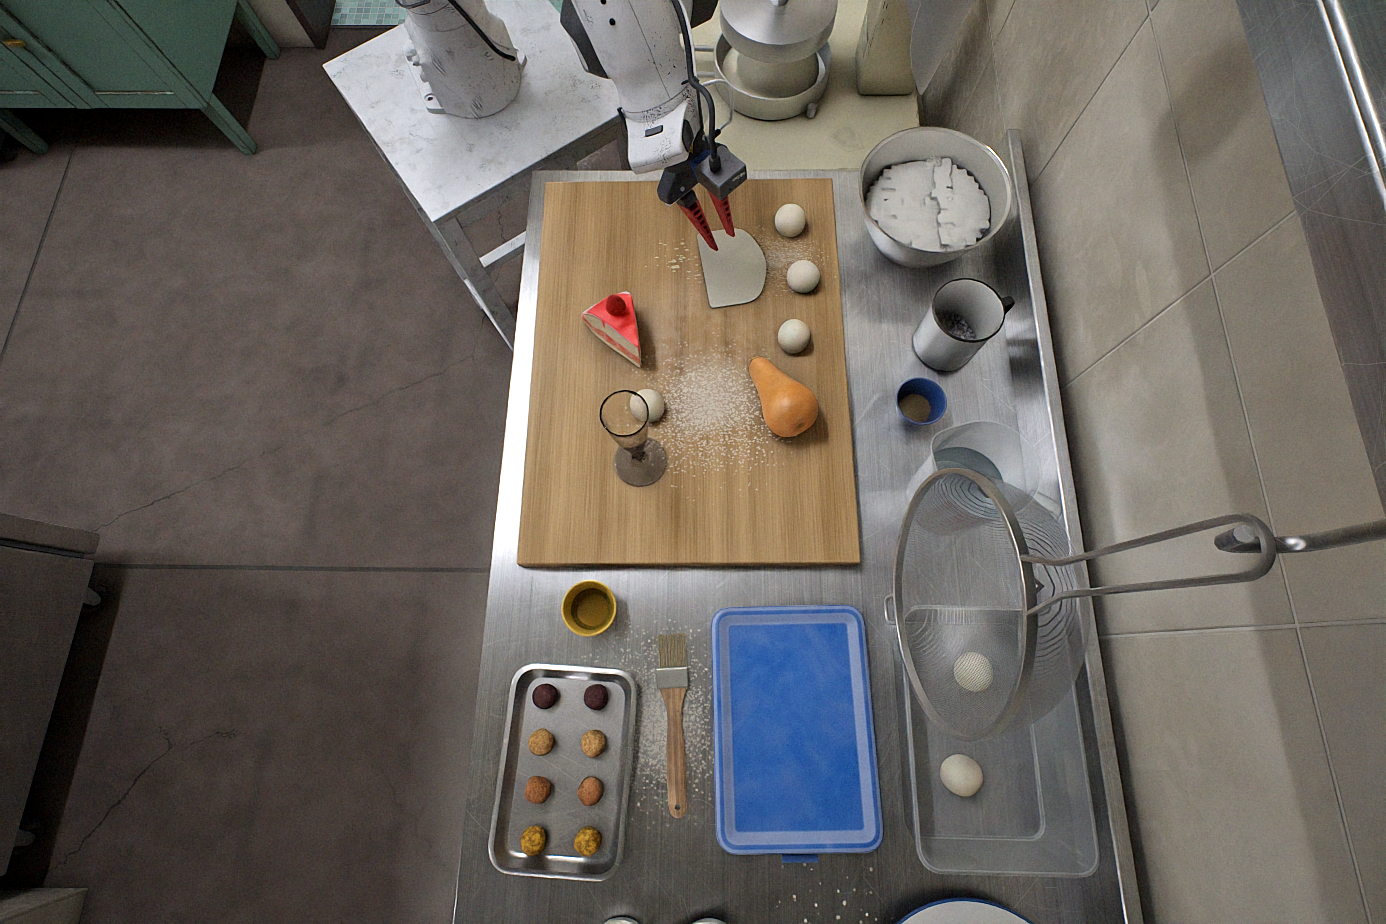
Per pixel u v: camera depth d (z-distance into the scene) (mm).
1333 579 464
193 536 1718
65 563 1497
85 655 1636
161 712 1594
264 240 1977
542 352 882
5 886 1493
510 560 830
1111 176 726
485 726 774
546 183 961
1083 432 774
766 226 933
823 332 883
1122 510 700
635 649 796
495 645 800
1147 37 669
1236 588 549
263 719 1585
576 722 772
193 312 1910
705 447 839
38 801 1542
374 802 1528
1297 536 230
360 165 2050
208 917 1467
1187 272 608
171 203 2021
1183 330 613
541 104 1077
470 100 1046
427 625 1641
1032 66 908
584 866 723
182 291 1931
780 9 1063
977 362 897
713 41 1236
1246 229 542
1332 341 467
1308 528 484
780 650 782
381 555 1694
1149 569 657
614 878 726
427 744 1561
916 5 561
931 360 877
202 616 1658
